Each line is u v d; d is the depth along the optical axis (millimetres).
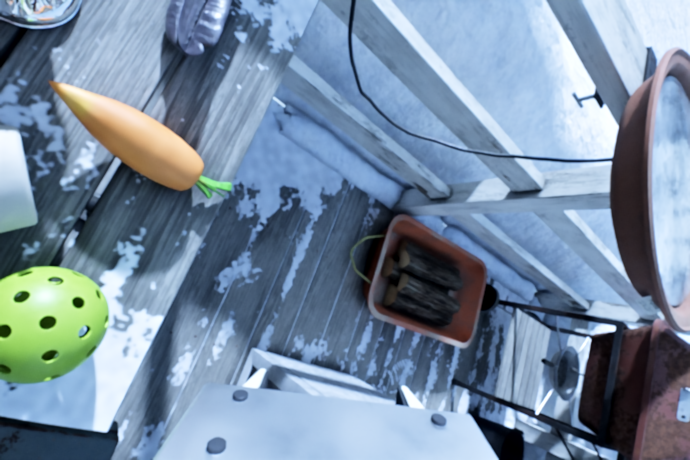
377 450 120
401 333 1561
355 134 1094
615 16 543
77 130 271
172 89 310
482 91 1111
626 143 443
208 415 126
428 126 1203
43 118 259
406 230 1499
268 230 1192
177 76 312
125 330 289
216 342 1091
